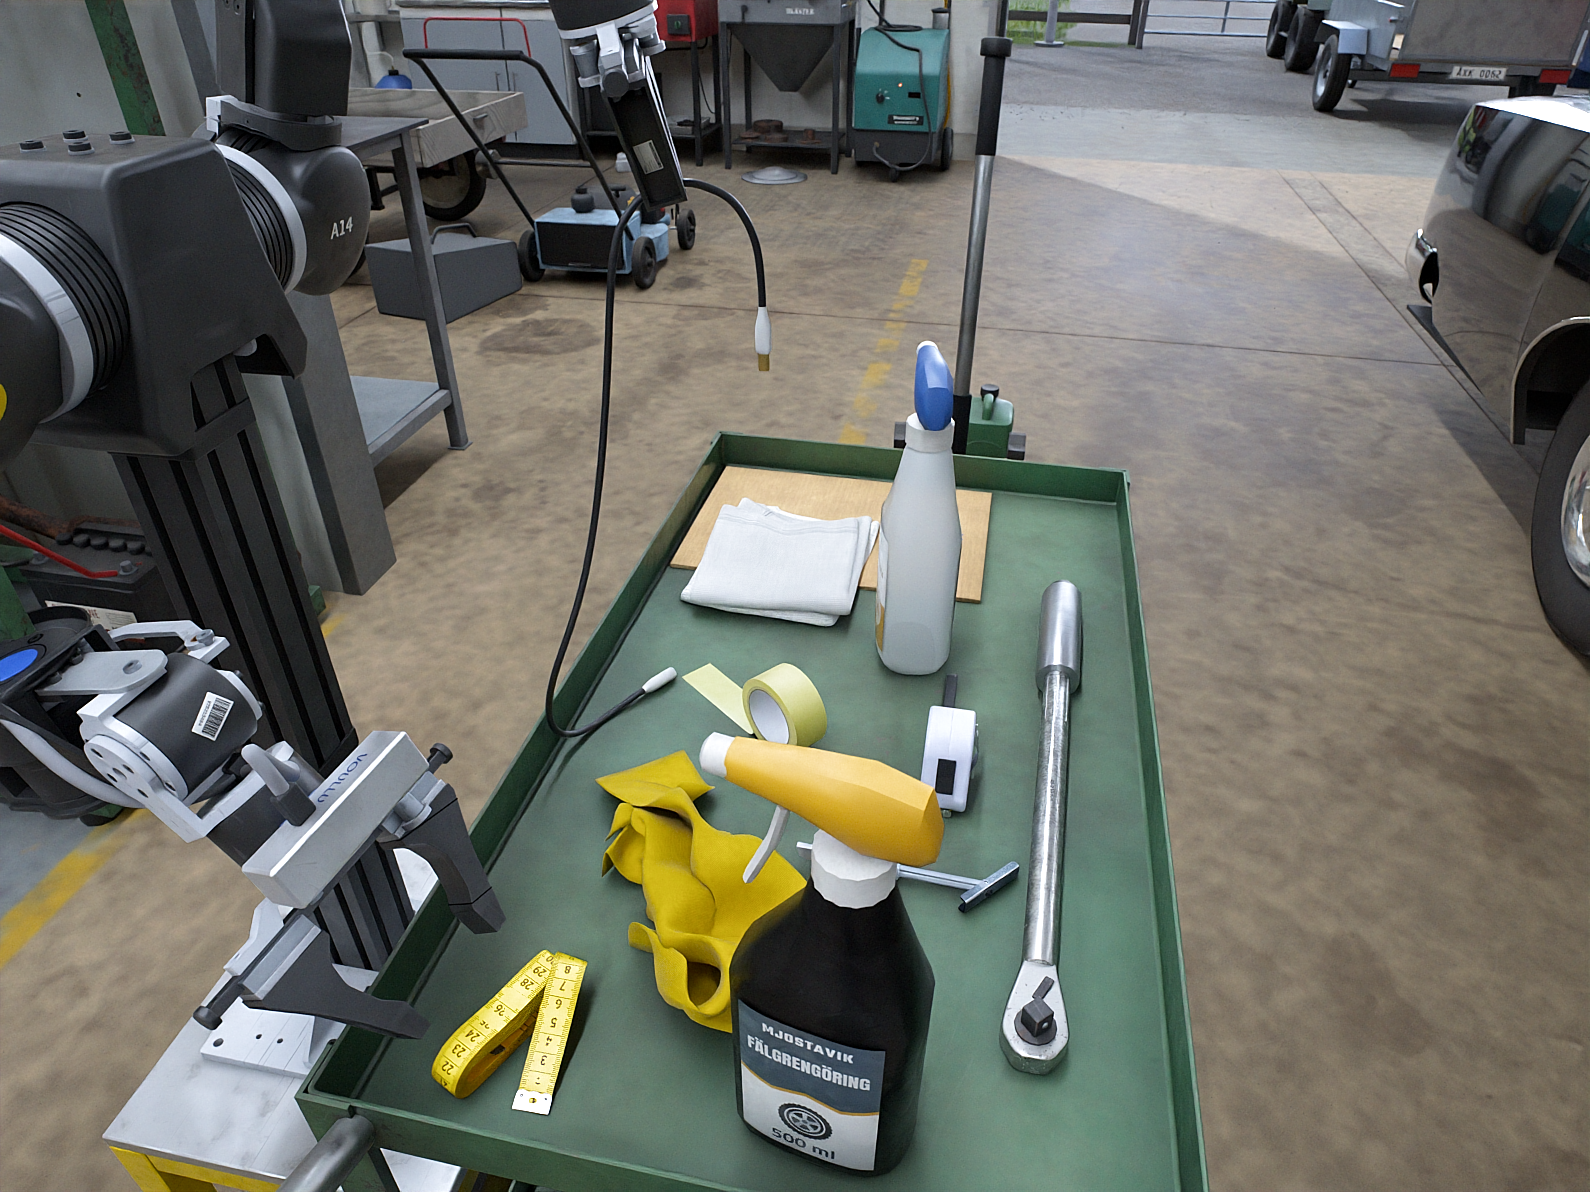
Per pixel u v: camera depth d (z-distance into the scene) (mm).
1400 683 2117
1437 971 1540
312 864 450
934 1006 595
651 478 2866
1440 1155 1310
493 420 3188
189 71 1761
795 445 1134
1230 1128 1342
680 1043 576
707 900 607
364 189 726
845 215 5293
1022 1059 553
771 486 1115
